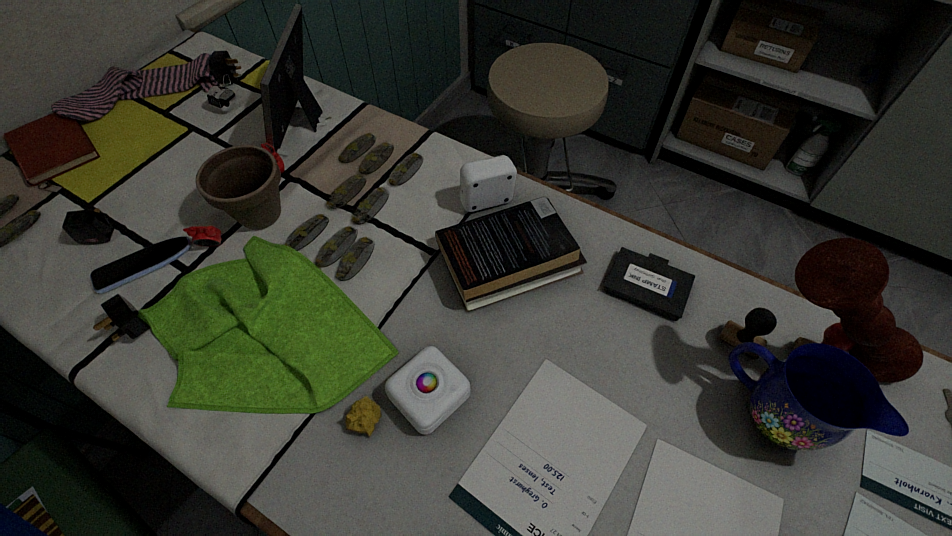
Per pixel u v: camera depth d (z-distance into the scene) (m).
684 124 2.031
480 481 0.594
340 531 0.565
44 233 0.799
